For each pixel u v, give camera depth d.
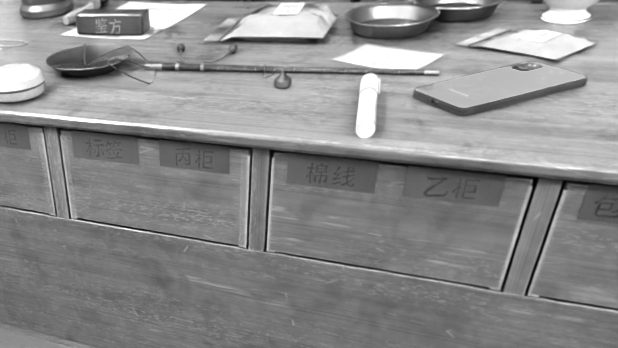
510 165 0.573
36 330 1.012
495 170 0.581
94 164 0.787
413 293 0.690
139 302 0.879
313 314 0.762
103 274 0.880
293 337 0.794
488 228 0.619
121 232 0.825
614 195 0.556
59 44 1.007
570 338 0.641
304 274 0.738
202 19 1.039
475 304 0.666
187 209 0.762
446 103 0.661
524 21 0.869
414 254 0.667
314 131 0.658
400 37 0.861
